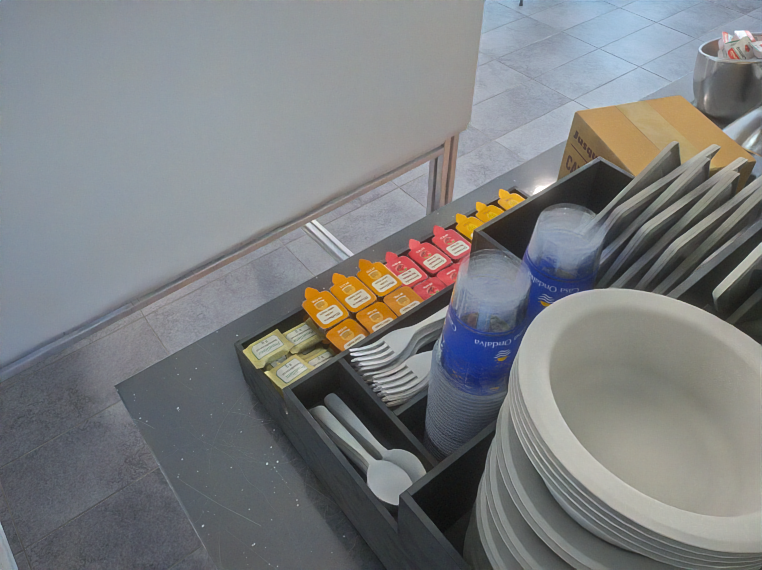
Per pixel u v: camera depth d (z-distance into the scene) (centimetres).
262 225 97.6
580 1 371.1
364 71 91.7
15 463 162.9
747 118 90.1
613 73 308.8
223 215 90.3
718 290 33.2
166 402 67.8
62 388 179.4
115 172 74.7
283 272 212.1
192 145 79.7
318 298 66.7
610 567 27.8
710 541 23.0
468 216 78.3
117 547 147.7
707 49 108.8
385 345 58.6
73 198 73.1
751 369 30.9
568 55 322.2
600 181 69.4
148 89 71.2
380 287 67.8
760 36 102.3
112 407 175.0
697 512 29.2
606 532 24.9
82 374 182.9
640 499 24.1
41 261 75.1
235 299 203.6
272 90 82.9
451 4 95.3
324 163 97.7
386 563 54.1
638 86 299.8
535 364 29.0
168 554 146.6
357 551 56.6
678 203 48.0
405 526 43.0
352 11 83.8
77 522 151.9
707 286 41.3
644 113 81.0
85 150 70.5
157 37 68.3
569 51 325.4
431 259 72.8
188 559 145.8
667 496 29.7
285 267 213.8
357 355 56.4
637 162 73.5
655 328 33.4
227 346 73.1
